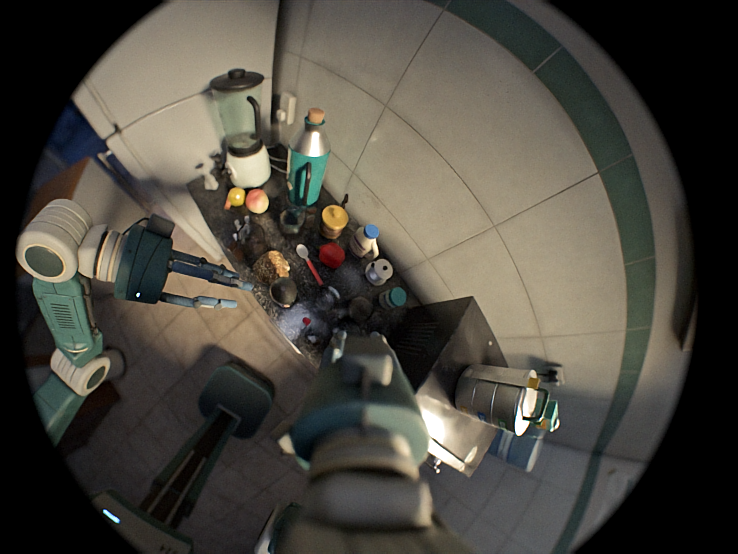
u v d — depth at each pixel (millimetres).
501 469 573
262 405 838
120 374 540
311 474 57
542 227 227
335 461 58
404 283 684
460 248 426
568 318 253
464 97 178
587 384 233
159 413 654
